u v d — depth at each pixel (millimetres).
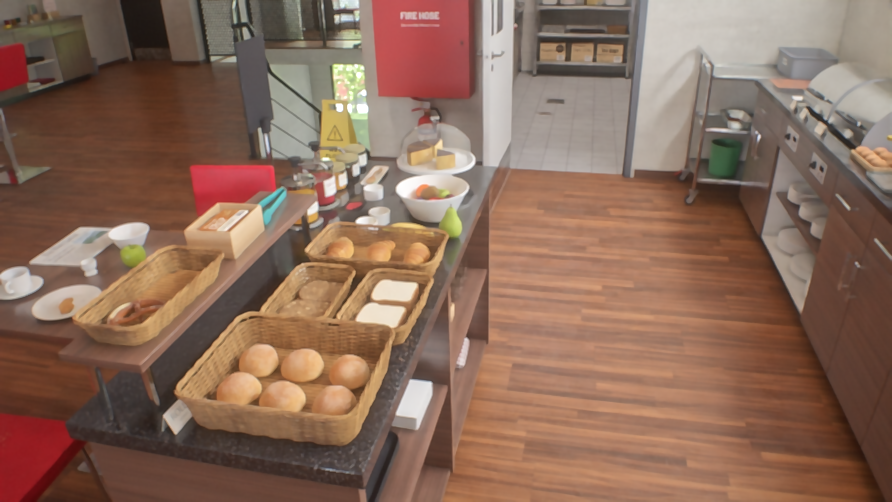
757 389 2612
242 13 10742
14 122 6949
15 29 7632
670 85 4498
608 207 4353
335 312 1538
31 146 6062
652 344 2920
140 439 1170
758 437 2363
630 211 4285
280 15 11311
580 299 3290
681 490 2152
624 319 3112
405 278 1608
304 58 10986
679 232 3977
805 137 2975
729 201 4407
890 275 2062
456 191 2080
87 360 1146
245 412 1128
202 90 8039
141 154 5697
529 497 2148
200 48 9655
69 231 4211
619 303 3245
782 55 4077
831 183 2619
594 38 8205
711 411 2502
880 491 2103
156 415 1219
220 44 9680
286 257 1815
